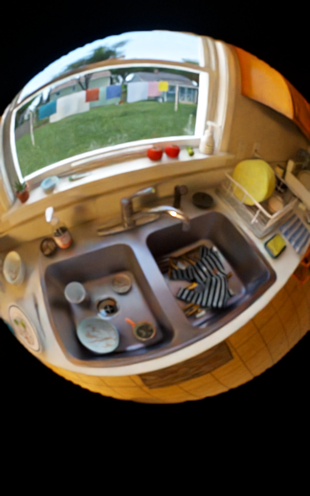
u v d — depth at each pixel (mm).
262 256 549
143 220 647
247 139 734
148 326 531
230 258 723
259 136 751
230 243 707
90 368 235
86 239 588
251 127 679
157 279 497
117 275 664
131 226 623
